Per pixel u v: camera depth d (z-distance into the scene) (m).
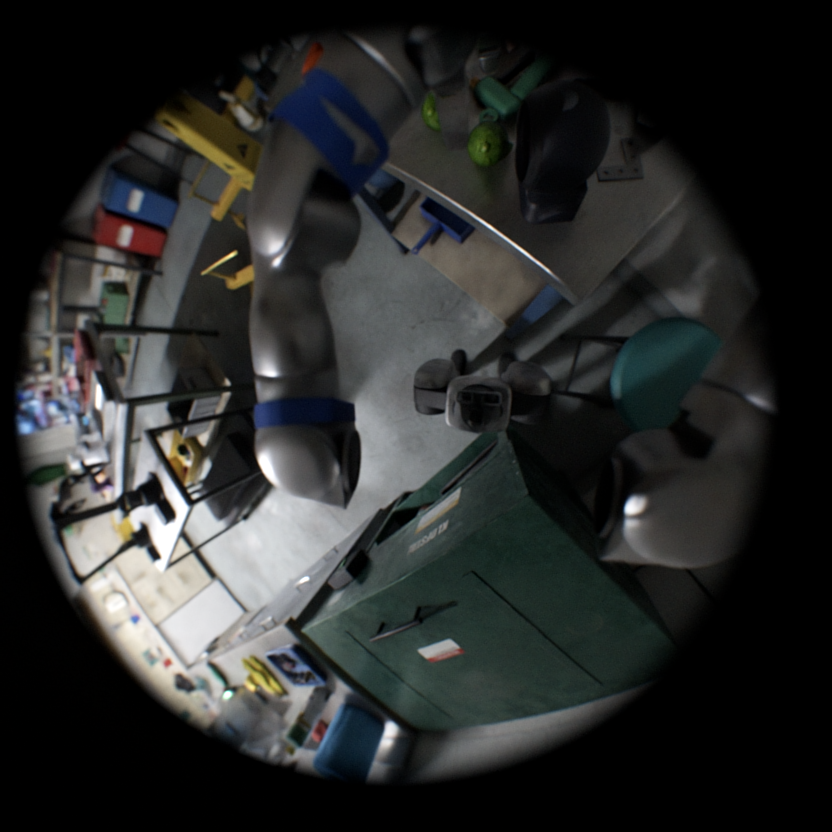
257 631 1.010
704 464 0.093
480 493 0.522
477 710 0.459
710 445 0.127
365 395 1.425
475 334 1.162
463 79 0.127
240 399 1.826
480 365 1.178
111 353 2.435
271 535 1.994
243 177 0.842
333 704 0.688
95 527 2.300
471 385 0.476
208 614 2.220
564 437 1.091
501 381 0.474
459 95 0.139
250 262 1.580
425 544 0.531
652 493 0.106
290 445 0.173
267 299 0.155
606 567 0.362
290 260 0.149
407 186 1.139
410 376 1.312
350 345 1.406
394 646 0.504
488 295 0.917
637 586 0.418
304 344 0.164
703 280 0.556
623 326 0.925
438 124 0.266
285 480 0.183
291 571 1.998
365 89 0.090
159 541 1.193
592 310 0.962
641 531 0.110
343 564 0.789
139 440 1.830
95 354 0.966
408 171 0.324
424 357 1.268
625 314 0.914
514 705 0.419
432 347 1.245
